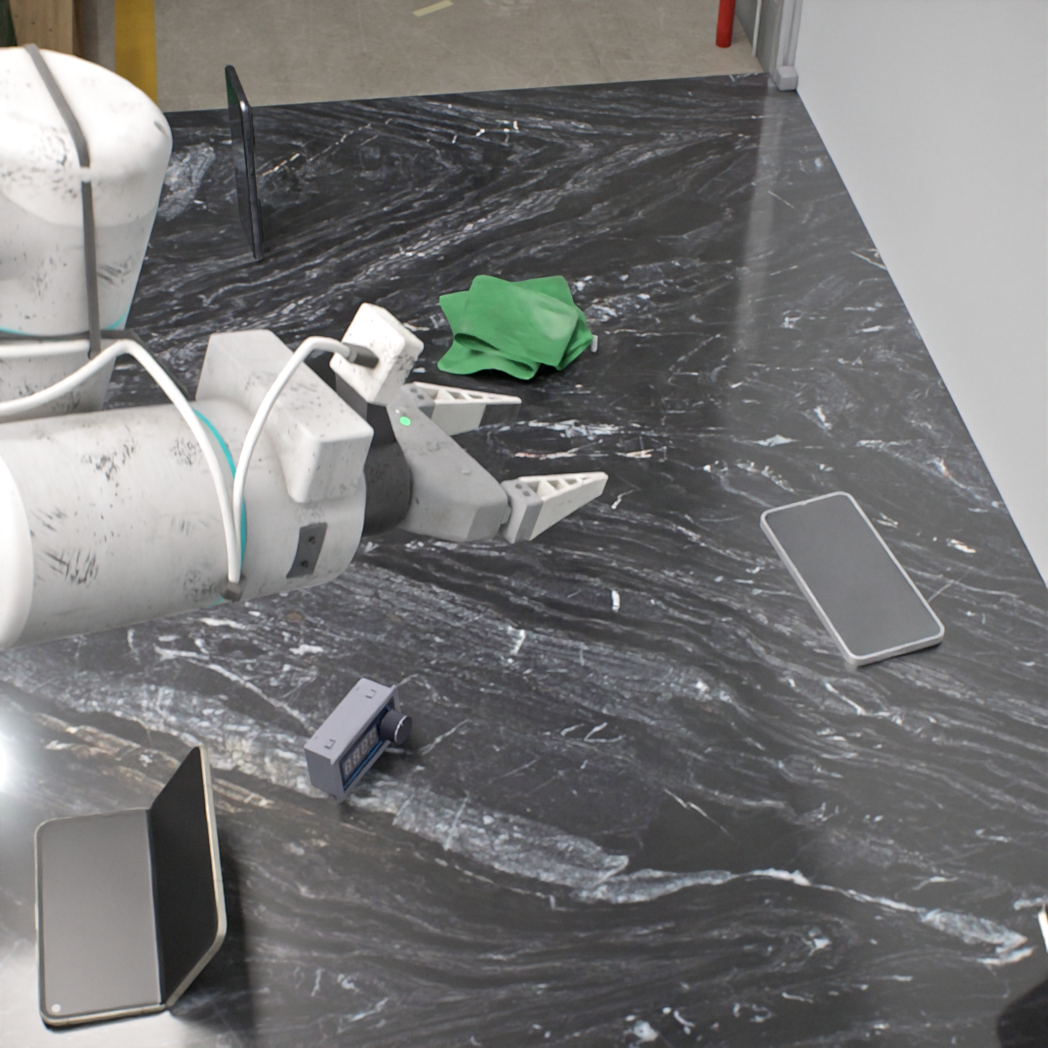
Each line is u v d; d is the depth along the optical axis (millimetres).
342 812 1240
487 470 1485
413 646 1348
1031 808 1255
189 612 1367
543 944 1170
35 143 767
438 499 944
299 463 855
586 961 1162
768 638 1362
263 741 1282
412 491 943
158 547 820
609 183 1781
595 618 1372
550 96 1892
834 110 1797
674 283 1669
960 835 1238
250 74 3660
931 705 1319
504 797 1252
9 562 775
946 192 1529
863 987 1153
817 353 1602
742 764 1277
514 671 1333
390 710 1264
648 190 1774
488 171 1791
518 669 1335
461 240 1709
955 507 1467
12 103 778
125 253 818
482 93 1893
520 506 964
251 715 1298
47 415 851
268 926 1175
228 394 888
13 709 1297
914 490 1480
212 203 1743
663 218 1742
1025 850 1230
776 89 1911
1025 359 1403
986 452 1499
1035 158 1349
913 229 1614
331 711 1303
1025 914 1194
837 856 1223
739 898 1198
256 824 1231
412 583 1394
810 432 1527
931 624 1362
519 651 1347
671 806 1250
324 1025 1125
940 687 1331
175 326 1609
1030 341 1390
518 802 1249
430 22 3822
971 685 1333
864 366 1591
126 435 827
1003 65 1389
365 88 3633
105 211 792
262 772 1263
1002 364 1448
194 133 1828
